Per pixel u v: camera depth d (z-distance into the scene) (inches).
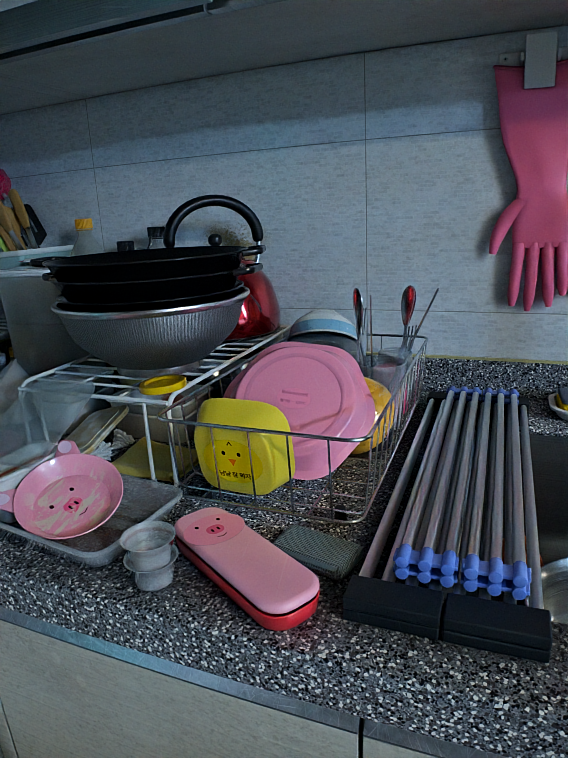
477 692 14.78
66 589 20.03
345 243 39.34
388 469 28.20
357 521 22.27
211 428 23.01
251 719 19.41
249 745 19.89
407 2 26.71
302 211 39.84
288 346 29.25
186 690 20.29
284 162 39.29
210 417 23.47
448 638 16.53
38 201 48.60
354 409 26.05
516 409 30.52
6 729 26.68
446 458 25.15
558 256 33.69
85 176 45.97
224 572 18.86
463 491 22.17
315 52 34.78
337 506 23.62
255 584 18.05
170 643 18.64
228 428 22.61
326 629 17.49
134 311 25.09
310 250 40.47
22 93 40.54
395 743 17.21
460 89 33.73
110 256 33.48
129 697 21.80
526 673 15.28
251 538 20.68
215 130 40.52
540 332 36.11
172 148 42.24
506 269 35.79
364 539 22.27
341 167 37.89
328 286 40.76
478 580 17.58
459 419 29.67
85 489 25.01
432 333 38.86
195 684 19.99
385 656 16.25
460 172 35.14
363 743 17.72
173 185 43.12
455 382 38.97
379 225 38.07
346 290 40.33
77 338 27.50
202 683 19.90
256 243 39.56
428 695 15.18
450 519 21.82
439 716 15.25
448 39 33.00
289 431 23.59
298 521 23.85
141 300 25.70
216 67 37.14
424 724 15.54
